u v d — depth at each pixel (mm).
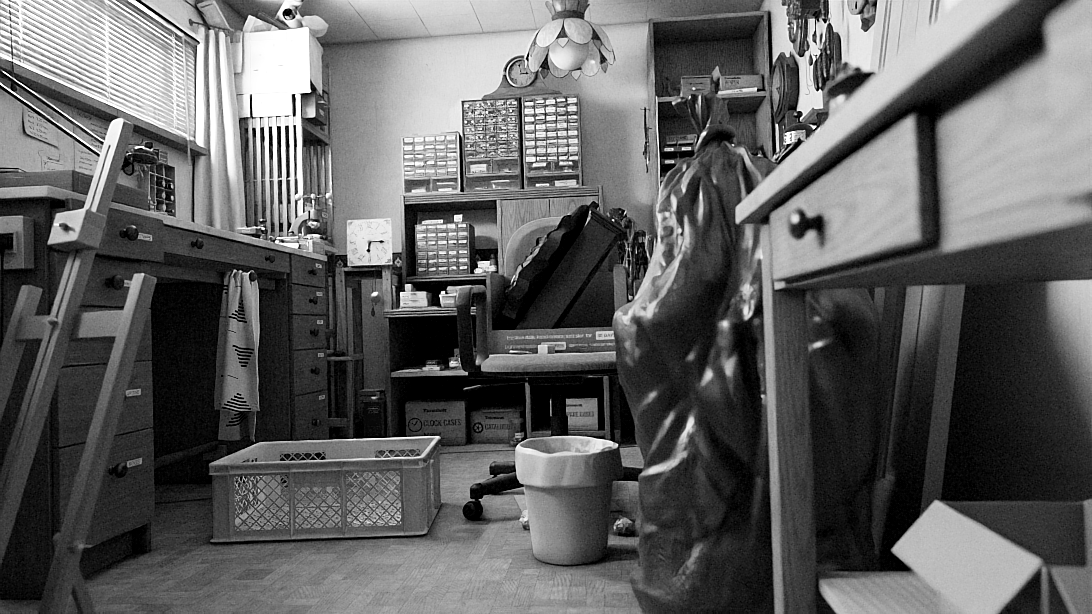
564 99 3765
